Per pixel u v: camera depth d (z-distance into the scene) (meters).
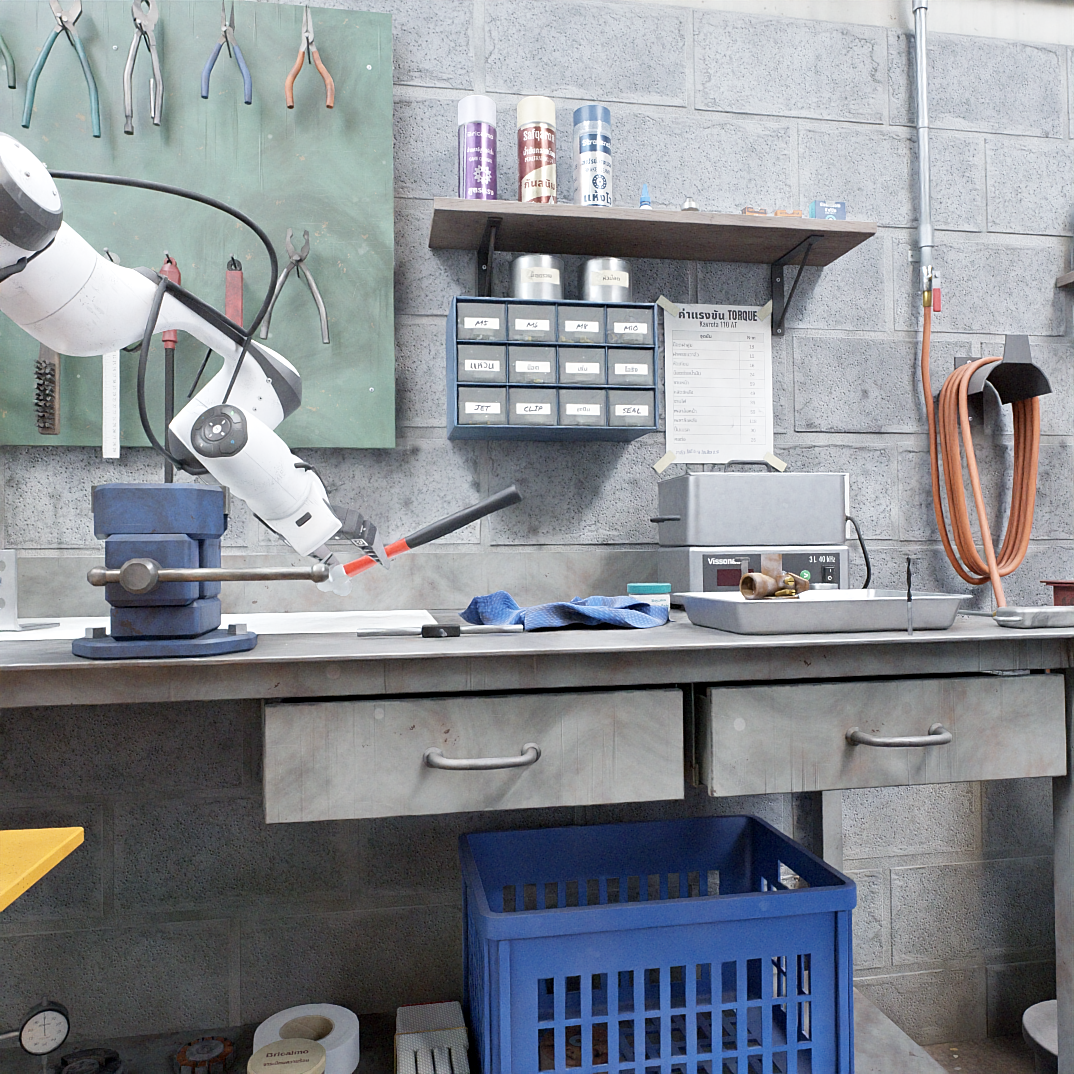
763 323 1.661
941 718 0.982
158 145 1.456
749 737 0.943
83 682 0.838
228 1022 1.476
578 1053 1.288
